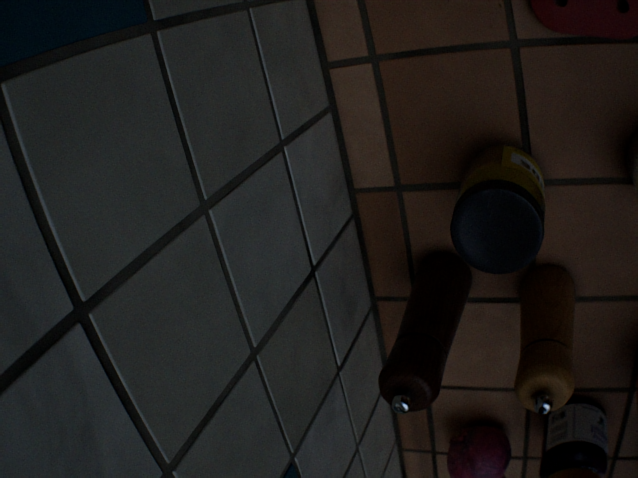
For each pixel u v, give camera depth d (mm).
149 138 237
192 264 266
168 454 240
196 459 259
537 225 315
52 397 180
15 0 161
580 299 427
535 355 336
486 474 480
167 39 246
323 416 407
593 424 435
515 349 477
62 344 187
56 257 188
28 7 168
